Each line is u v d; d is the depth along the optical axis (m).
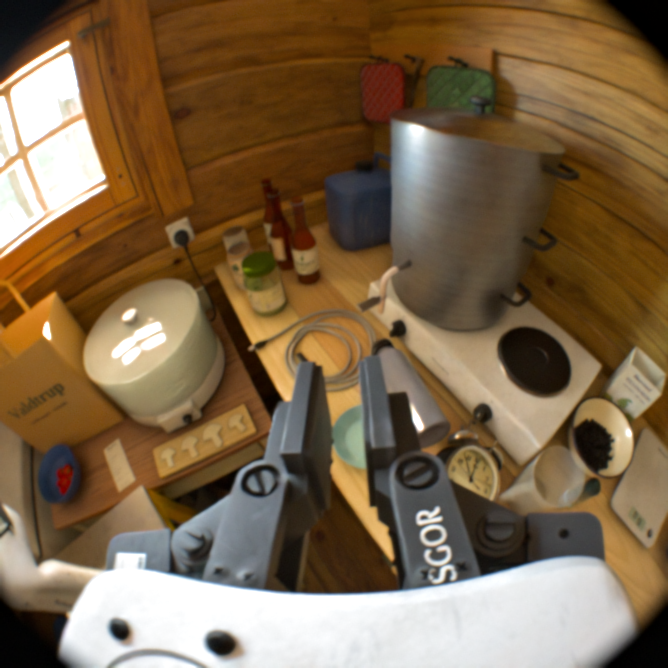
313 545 1.093
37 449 0.587
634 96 0.211
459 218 0.378
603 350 0.514
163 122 0.533
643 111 0.213
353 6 0.521
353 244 0.855
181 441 0.638
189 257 0.770
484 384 0.471
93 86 0.375
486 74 0.411
